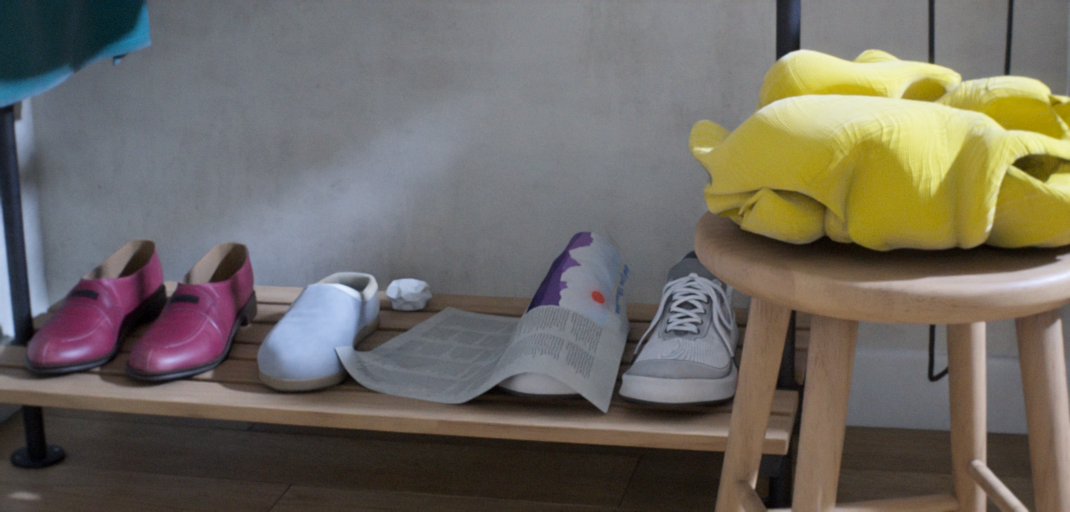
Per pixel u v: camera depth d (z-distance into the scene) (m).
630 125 2.198
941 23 2.090
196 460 2.152
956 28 2.088
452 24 2.207
